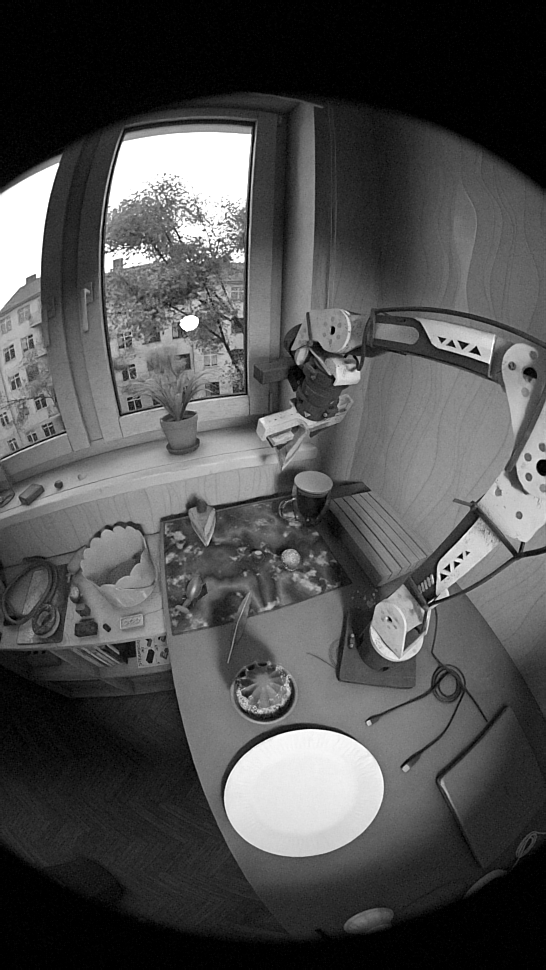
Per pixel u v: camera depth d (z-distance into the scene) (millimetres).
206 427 792
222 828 143
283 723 288
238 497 785
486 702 255
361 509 615
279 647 389
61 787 320
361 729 273
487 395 323
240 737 268
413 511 620
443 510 516
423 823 111
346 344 215
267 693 205
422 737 242
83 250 237
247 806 176
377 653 309
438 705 280
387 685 314
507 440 312
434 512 546
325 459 806
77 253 234
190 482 688
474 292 230
